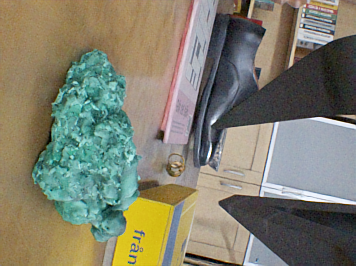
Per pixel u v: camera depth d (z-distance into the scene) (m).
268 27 2.809
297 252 0.146
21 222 0.185
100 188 0.185
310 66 0.131
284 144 2.378
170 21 0.410
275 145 2.381
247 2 2.842
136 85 0.338
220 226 2.341
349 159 2.343
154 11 0.341
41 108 0.184
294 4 0.982
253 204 0.171
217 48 0.886
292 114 0.140
